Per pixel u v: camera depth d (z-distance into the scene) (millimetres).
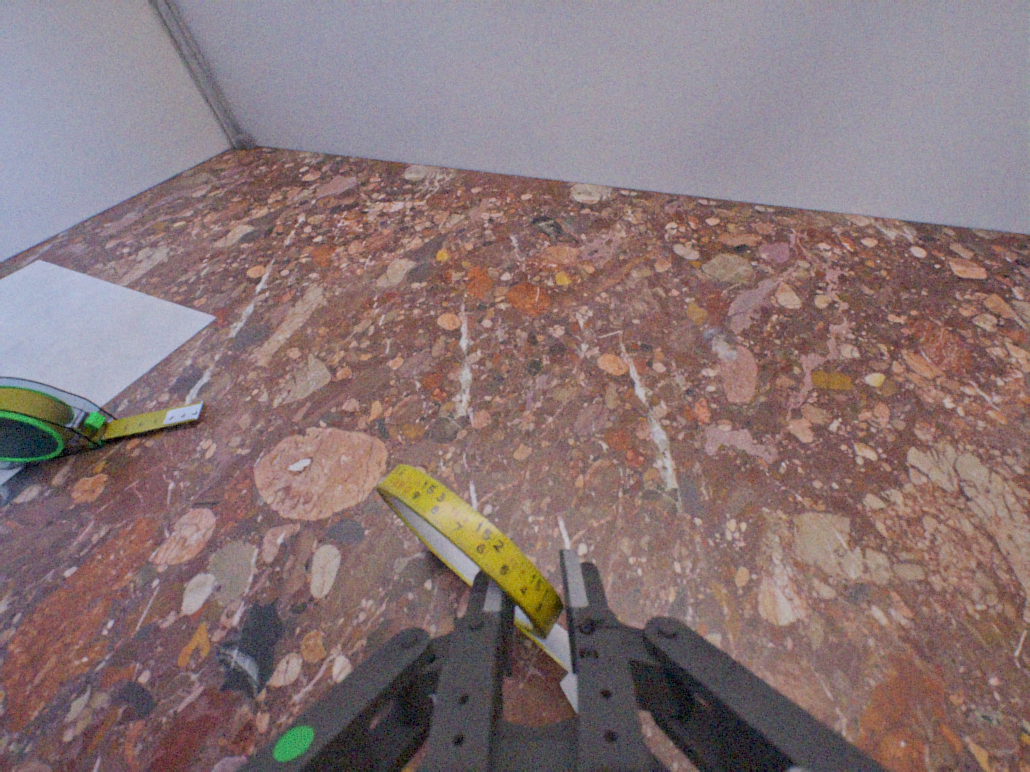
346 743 88
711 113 373
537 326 318
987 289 305
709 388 266
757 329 297
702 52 345
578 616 116
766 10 312
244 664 186
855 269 333
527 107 435
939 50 292
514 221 426
